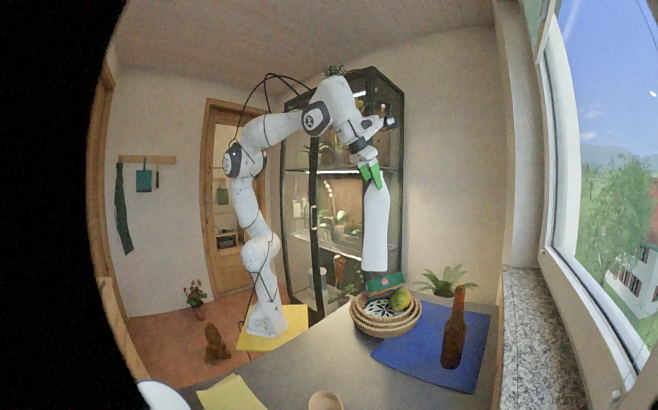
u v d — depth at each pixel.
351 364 0.422
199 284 1.145
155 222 0.823
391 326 0.545
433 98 1.309
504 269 0.683
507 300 0.476
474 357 0.437
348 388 0.341
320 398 0.274
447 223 1.274
